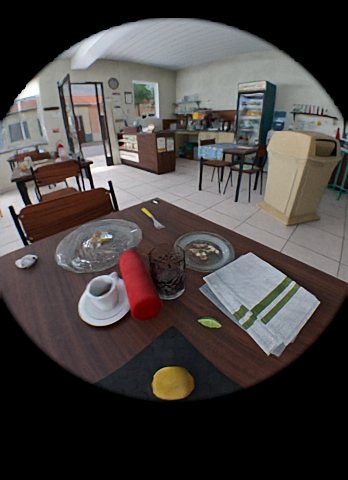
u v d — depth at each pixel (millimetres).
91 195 763
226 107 4469
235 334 279
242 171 2304
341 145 2545
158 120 5491
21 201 2770
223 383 206
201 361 239
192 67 4733
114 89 4232
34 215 638
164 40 3011
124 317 313
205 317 306
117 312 317
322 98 2782
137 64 4353
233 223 1987
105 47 2553
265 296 328
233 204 2442
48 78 3125
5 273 393
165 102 5420
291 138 1678
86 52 2609
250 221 2017
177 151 5692
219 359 244
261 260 416
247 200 2556
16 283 369
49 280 388
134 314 265
